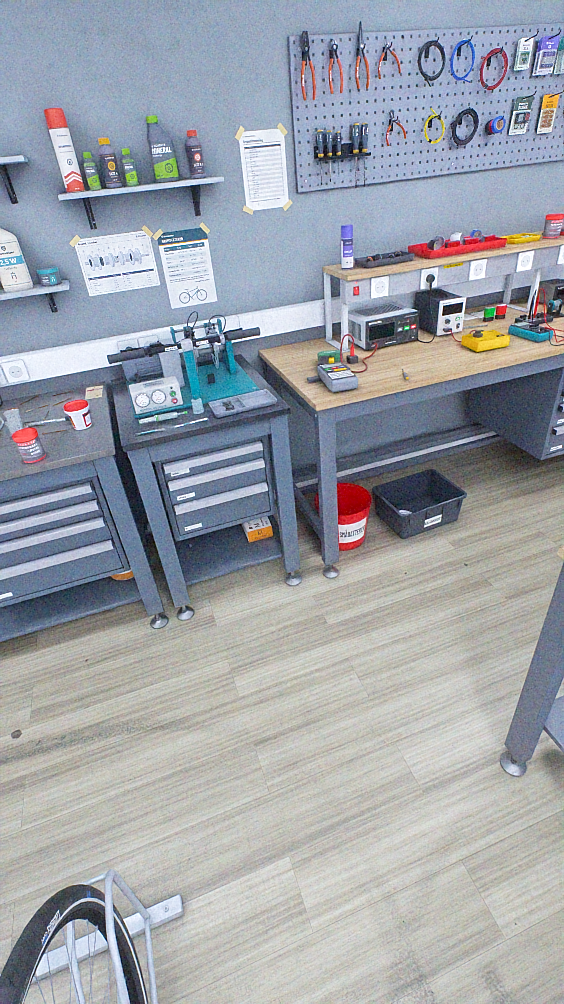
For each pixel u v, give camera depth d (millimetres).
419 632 2041
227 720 1794
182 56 1757
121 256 2014
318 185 2123
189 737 1753
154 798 1594
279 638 2078
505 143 2277
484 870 1363
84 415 1796
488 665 1887
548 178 2454
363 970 1218
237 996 1200
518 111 2197
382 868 1387
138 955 1278
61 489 1739
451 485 2604
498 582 2231
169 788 1615
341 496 2588
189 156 1834
